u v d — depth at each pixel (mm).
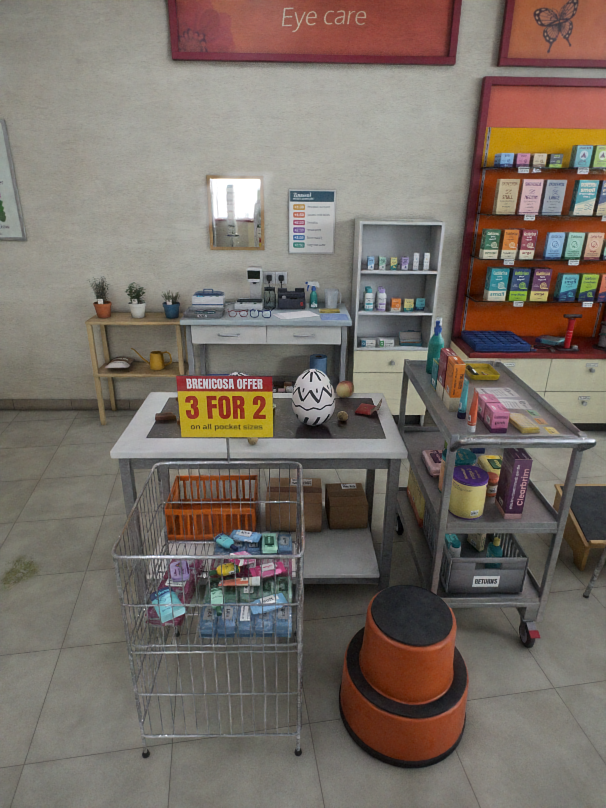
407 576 2461
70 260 3751
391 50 3284
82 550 2604
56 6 3178
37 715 1802
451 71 3352
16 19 3199
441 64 3301
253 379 1715
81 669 1973
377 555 2597
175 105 3393
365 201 3641
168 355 4038
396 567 2518
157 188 3581
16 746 1703
